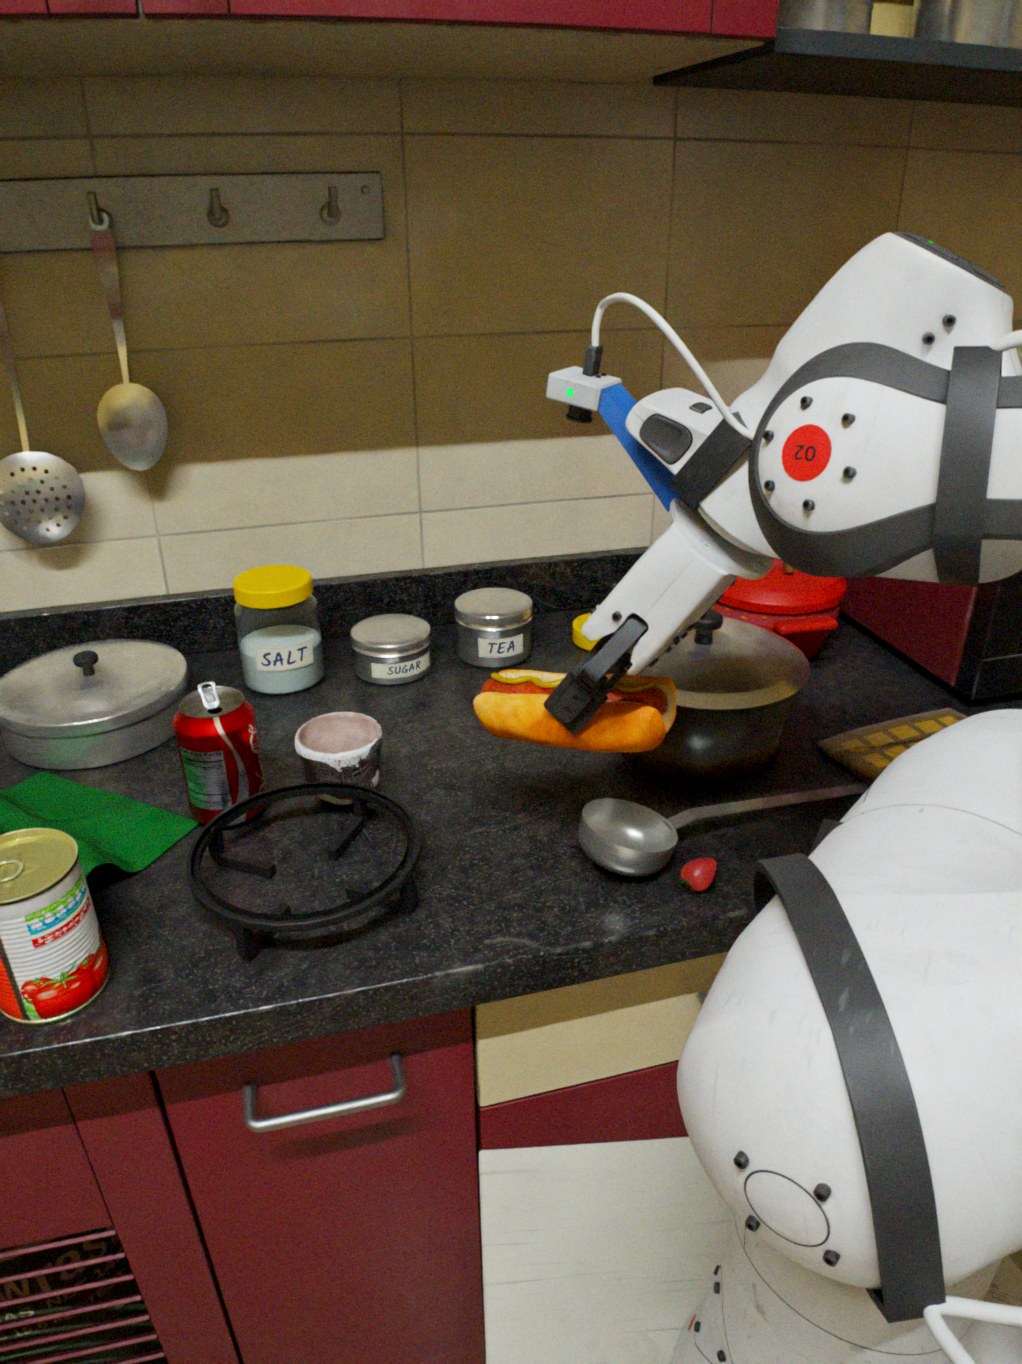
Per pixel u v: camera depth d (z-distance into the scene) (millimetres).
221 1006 612
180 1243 747
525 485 1130
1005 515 342
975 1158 220
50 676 919
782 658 850
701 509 552
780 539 411
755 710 800
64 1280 892
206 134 880
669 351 1103
